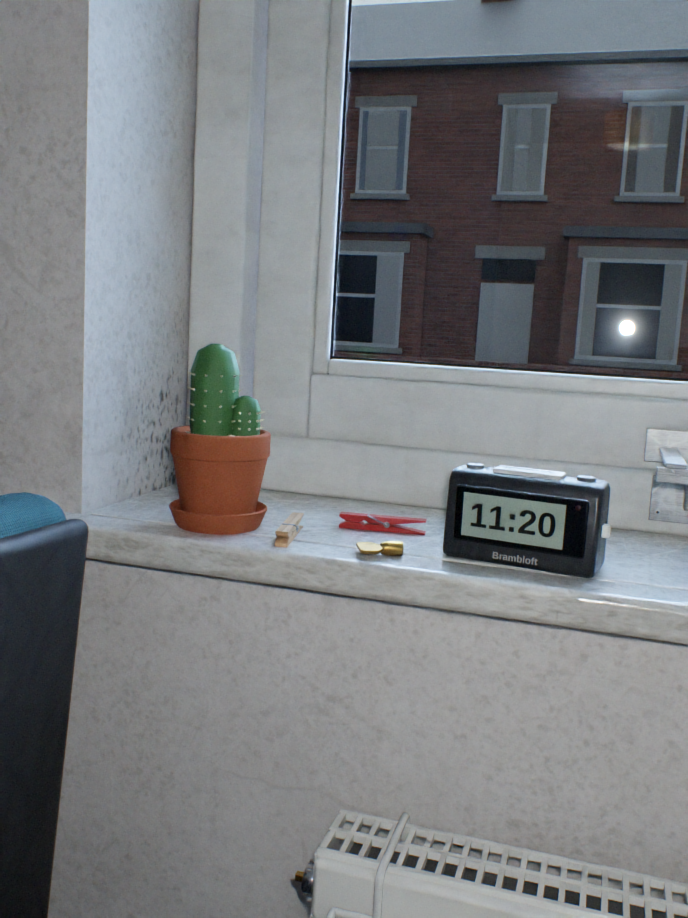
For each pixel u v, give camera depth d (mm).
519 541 640
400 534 733
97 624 761
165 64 817
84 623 765
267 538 694
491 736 670
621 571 652
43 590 516
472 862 618
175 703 748
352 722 702
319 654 704
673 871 642
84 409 743
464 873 630
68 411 745
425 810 693
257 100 872
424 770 689
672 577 643
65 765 788
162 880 772
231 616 723
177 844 763
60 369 743
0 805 520
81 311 730
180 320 891
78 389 740
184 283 892
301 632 706
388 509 833
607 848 654
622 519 798
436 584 621
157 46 801
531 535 636
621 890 593
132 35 760
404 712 688
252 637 719
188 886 765
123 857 781
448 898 589
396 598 631
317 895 617
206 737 743
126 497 822
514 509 639
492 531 648
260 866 742
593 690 643
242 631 721
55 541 518
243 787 738
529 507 634
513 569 641
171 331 875
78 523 540
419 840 697
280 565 654
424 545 699
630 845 649
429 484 846
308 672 708
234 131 862
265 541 684
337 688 702
